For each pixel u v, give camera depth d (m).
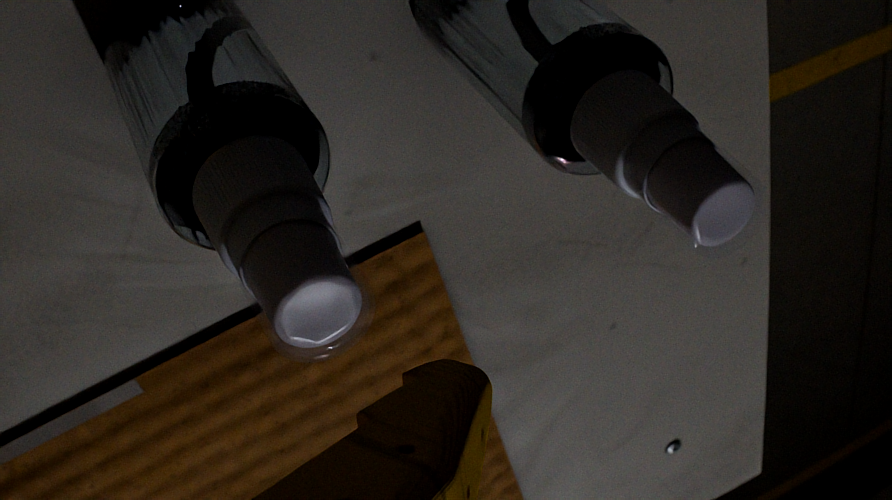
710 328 0.427
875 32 1.697
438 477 0.100
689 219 0.211
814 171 1.829
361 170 0.315
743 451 0.494
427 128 0.317
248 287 0.195
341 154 0.309
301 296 0.181
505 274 0.363
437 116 0.316
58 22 0.252
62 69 0.259
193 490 0.353
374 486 0.098
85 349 0.310
